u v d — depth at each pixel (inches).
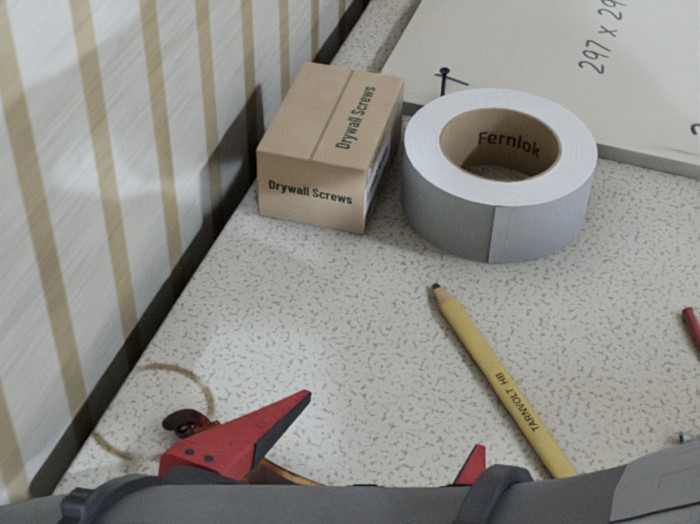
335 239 29.97
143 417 25.61
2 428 23.33
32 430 24.61
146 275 28.46
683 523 7.39
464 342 27.18
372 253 29.62
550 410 26.00
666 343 27.56
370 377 26.59
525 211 28.33
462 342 27.30
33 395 24.27
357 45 36.58
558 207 28.66
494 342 27.47
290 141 29.38
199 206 30.74
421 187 29.20
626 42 36.13
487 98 31.39
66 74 22.38
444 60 35.19
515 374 26.75
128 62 24.77
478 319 28.00
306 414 25.77
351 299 28.40
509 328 27.81
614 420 25.83
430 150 29.68
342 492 9.57
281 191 29.82
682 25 36.92
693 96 34.09
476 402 26.12
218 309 28.06
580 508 8.21
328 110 30.37
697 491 7.62
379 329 27.69
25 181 21.87
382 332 27.62
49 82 21.84
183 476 18.46
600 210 31.03
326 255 29.53
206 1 27.94
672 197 31.49
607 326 27.92
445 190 28.54
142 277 28.25
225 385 26.33
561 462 24.61
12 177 21.39
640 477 8.18
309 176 29.23
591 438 25.45
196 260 31.49
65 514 9.48
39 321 23.74
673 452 8.48
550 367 26.93
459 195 28.41
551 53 35.59
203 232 31.48
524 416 25.49
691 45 36.08
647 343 27.55
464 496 9.11
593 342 27.53
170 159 28.16
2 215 21.38
